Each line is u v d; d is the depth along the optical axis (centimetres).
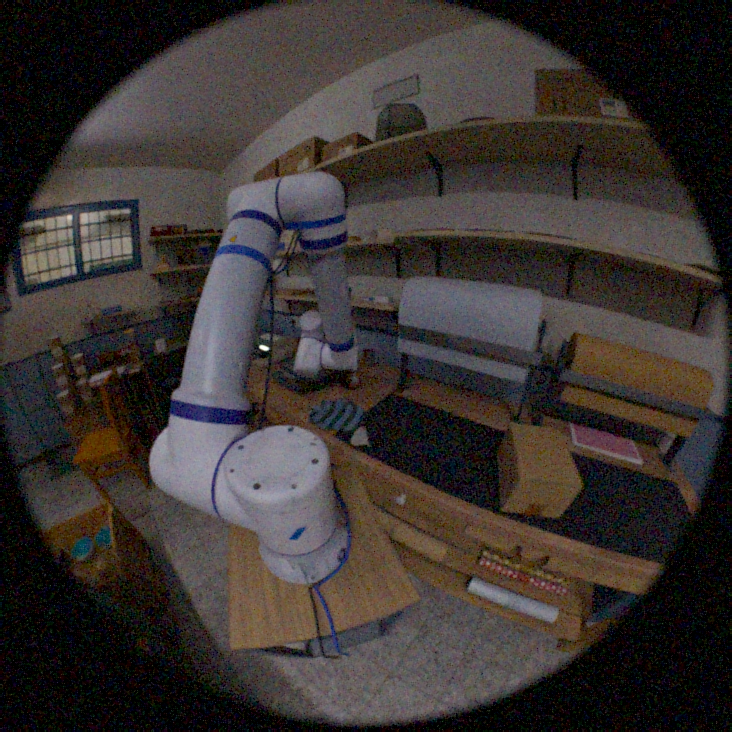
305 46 59.5
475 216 85.1
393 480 63.1
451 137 59.1
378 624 62.1
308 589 30.0
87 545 51.2
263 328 223.5
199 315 35.7
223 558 93.5
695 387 31.3
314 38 54.6
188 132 113.8
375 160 84.3
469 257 93.3
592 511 39.6
